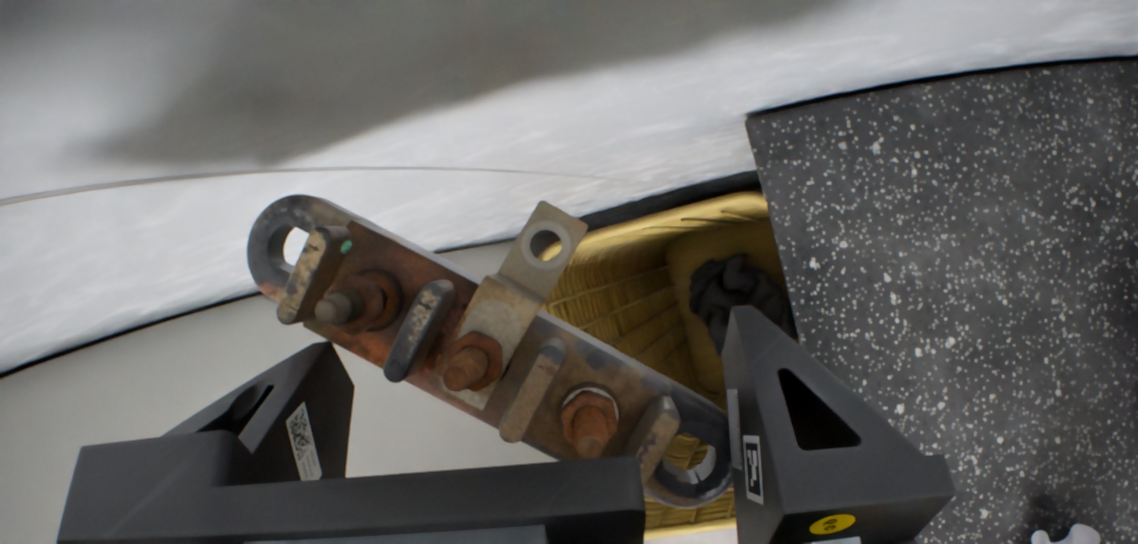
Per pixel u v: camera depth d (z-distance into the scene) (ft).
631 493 0.257
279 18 0.217
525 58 0.393
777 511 0.356
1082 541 0.850
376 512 0.250
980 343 0.859
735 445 0.444
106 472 0.254
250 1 0.192
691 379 3.744
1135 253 0.744
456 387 0.336
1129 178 0.710
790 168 0.849
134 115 0.234
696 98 0.671
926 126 0.777
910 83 0.798
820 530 0.369
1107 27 0.495
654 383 0.431
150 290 0.658
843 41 0.518
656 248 3.402
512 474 0.260
